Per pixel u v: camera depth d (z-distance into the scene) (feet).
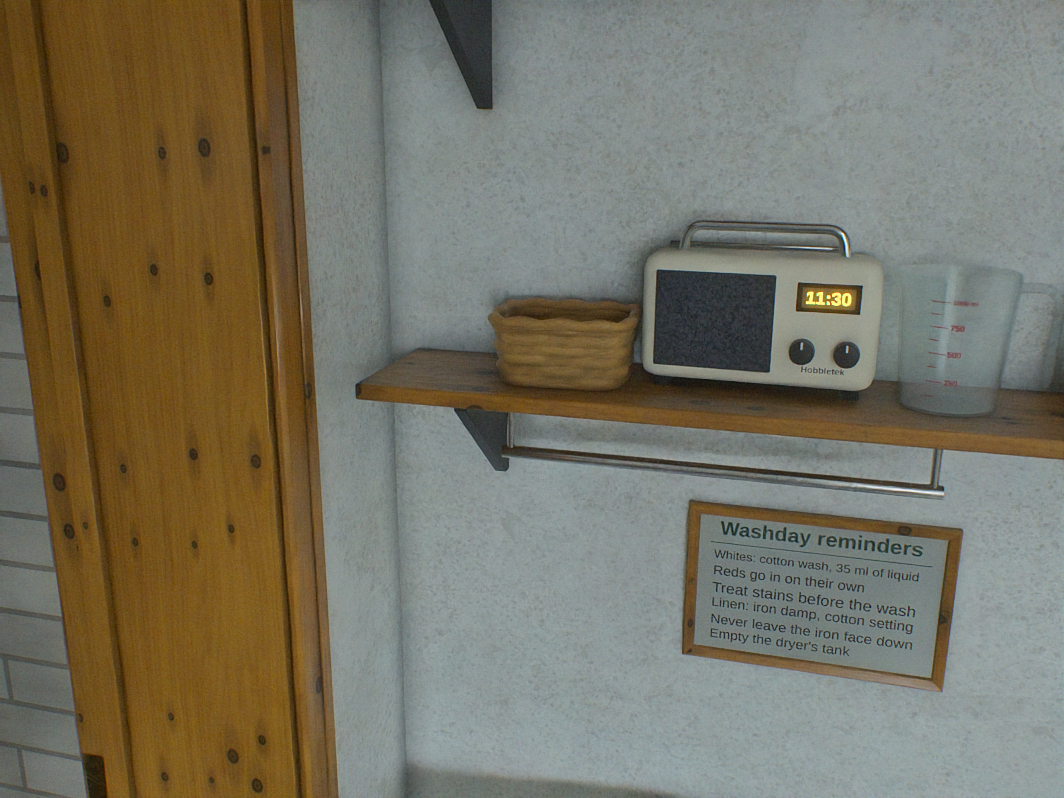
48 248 3.487
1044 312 3.681
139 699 3.982
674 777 4.633
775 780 4.493
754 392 3.705
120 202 3.404
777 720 4.412
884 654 4.176
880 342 3.868
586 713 4.673
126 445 3.668
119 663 3.951
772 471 3.672
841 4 3.597
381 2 4.055
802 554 4.160
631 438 4.253
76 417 3.648
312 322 3.722
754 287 3.548
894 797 4.355
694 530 4.248
